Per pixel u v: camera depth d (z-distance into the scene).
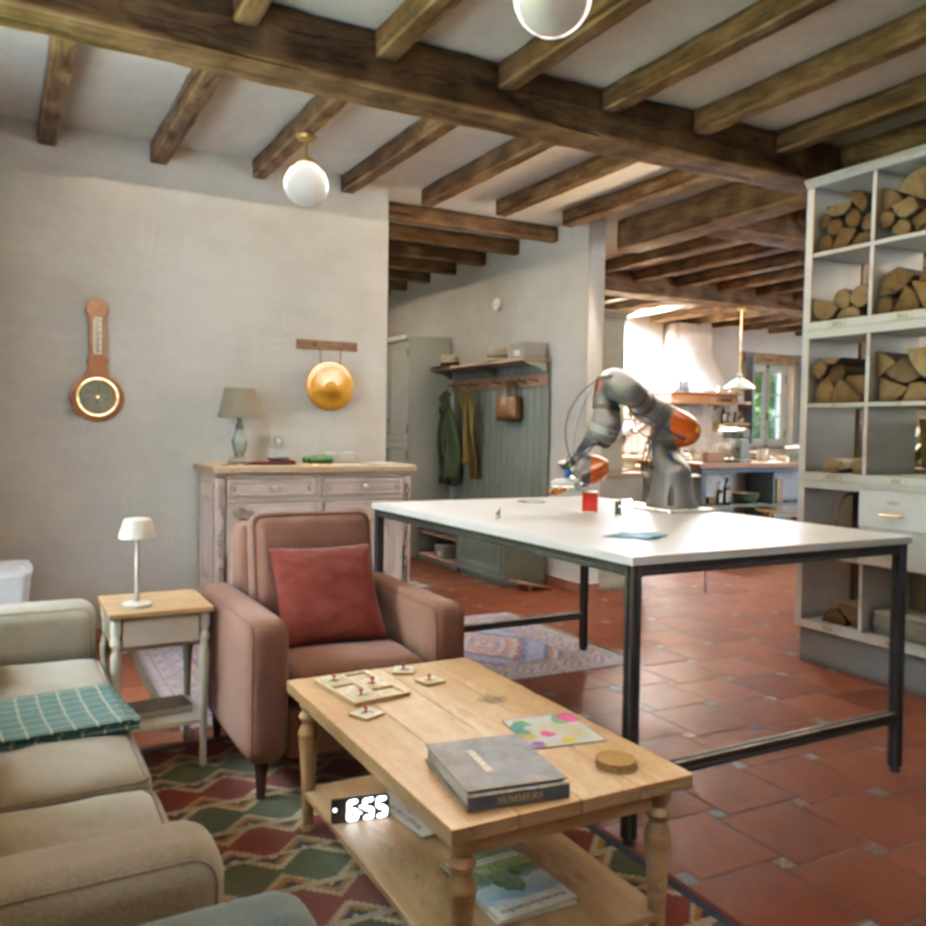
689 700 3.927
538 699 2.462
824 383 4.556
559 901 1.984
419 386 8.064
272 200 5.181
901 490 4.123
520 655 4.627
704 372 11.609
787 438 13.038
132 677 4.155
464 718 2.291
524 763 1.895
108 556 4.820
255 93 4.115
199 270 4.994
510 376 7.185
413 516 3.742
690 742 3.400
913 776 3.121
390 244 7.200
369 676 2.644
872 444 4.313
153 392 4.899
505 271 7.349
